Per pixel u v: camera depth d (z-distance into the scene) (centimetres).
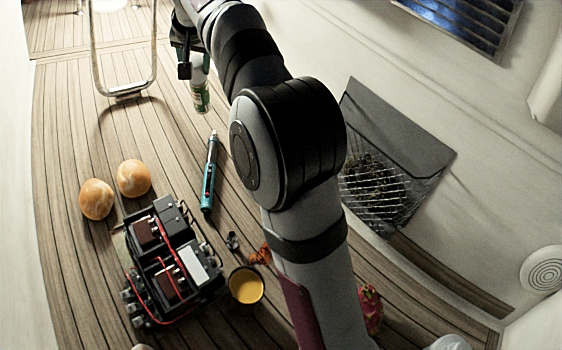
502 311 38.4
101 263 28.5
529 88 39.5
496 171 43.4
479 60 45.5
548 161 36.1
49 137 41.4
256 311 37.3
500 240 41.8
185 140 69.4
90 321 17.3
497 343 33.0
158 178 54.6
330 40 67.6
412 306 45.2
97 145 51.0
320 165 14.6
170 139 66.9
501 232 41.8
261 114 13.7
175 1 32.1
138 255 32.4
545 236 35.1
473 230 46.0
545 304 30.1
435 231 52.0
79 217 32.7
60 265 21.2
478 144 46.0
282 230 13.6
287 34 77.4
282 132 13.3
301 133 14.0
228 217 54.9
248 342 30.7
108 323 19.5
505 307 38.1
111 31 94.1
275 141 13.1
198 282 33.6
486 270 43.2
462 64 47.7
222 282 38.7
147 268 31.3
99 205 36.0
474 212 46.1
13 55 37.1
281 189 13.0
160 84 83.8
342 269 13.9
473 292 44.3
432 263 51.9
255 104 14.5
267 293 41.8
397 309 44.4
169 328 26.1
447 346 24.1
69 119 50.6
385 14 57.6
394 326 40.2
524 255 37.7
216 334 29.7
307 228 13.3
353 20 62.8
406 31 54.8
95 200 35.8
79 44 76.6
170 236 38.8
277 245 13.8
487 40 43.9
